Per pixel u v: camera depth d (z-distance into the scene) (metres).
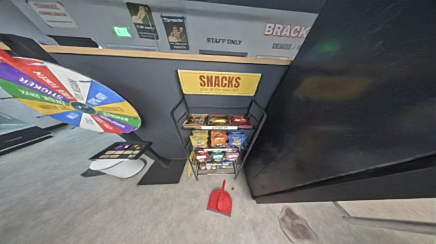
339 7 0.268
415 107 0.164
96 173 0.776
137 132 0.828
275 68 0.480
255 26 1.763
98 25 1.670
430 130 0.153
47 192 0.866
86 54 0.405
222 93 0.549
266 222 0.739
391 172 0.191
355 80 0.236
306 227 0.722
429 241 0.680
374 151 0.206
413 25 0.167
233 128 0.506
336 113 0.272
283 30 1.820
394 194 0.183
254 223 0.731
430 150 0.153
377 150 0.202
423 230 0.170
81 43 1.827
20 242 0.608
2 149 1.205
